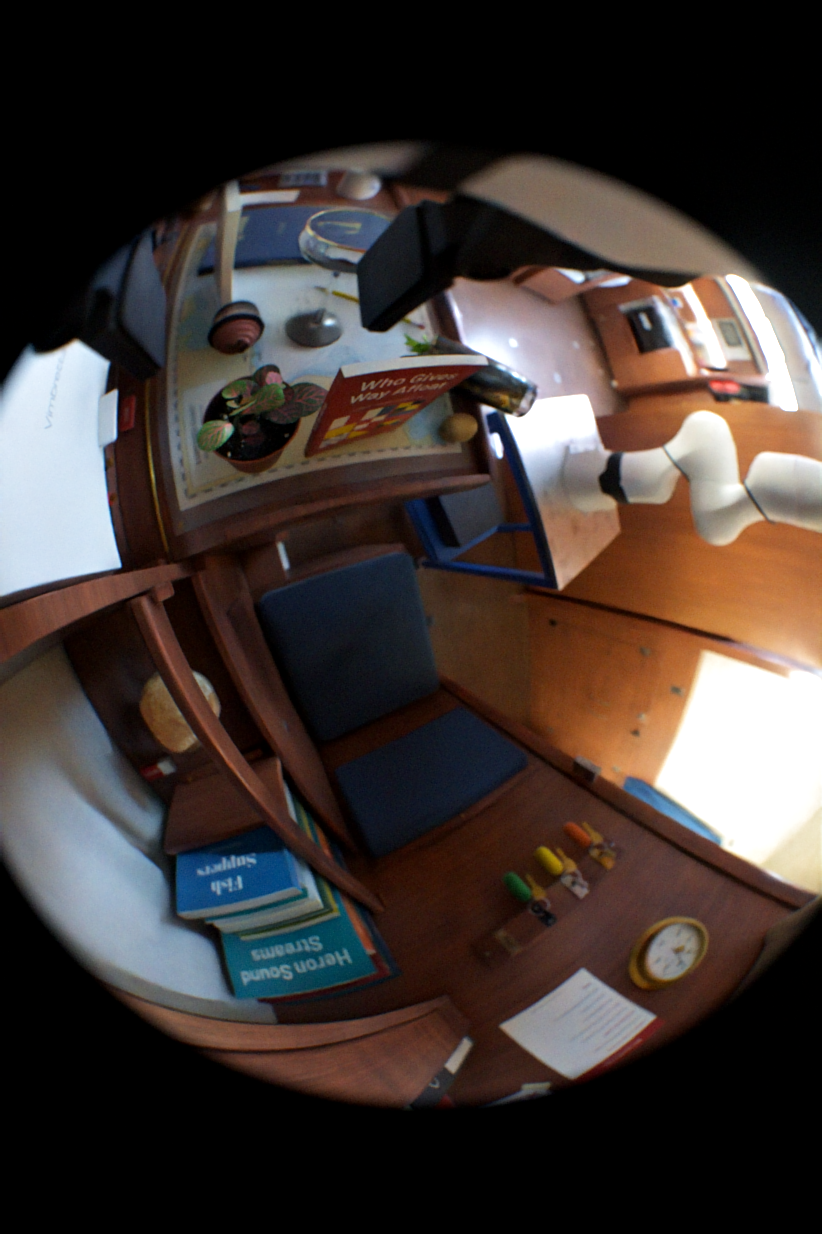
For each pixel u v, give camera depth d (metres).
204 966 0.109
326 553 1.082
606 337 1.491
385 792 0.547
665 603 0.893
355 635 0.718
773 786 0.495
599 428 0.844
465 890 0.356
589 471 0.515
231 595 0.389
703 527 0.358
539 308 1.210
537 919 0.269
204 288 0.114
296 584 0.638
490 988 0.177
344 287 0.209
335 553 1.046
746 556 0.543
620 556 1.013
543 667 1.770
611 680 1.319
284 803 0.263
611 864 0.310
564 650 1.565
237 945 0.163
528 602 1.700
